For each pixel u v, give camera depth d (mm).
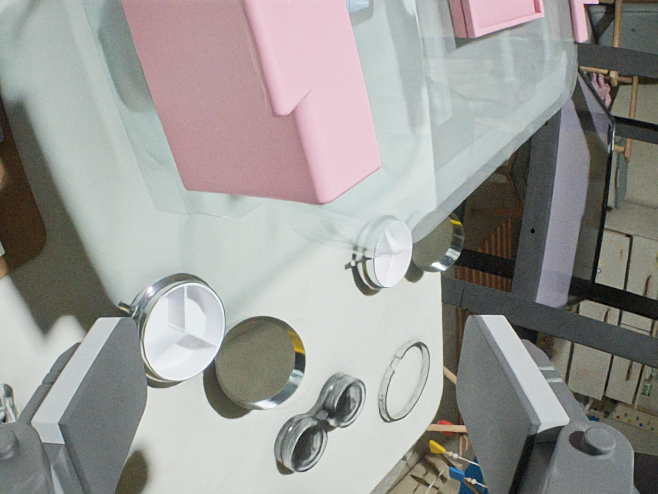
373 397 392
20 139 149
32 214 161
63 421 69
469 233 2194
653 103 2186
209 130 108
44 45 141
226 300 254
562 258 1047
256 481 311
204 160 116
